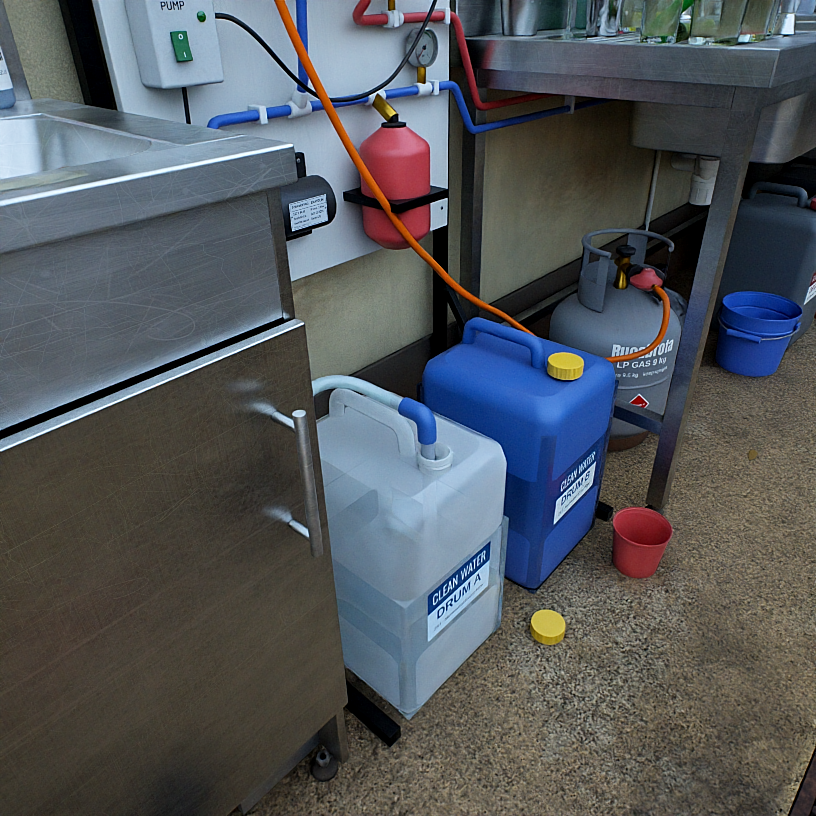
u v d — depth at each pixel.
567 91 1.176
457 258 1.565
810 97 1.372
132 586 0.538
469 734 1.021
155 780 0.641
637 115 1.570
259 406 0.573
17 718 0.501
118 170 0.432
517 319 1.750
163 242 0.474
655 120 1.546
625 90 1.108
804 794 0.936
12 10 0.767
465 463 1.079
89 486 0.478
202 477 0.553
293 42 0.896
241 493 0.593
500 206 1.621
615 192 2.048
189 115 0.866
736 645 1.150
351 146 1.001
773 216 1.940
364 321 1.400
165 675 0.601
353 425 1.018
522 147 1.604
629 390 1.510
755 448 1.639
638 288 1.419
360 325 1.395
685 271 2.667
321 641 0.771
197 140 0.518
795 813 0.914
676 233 2.347
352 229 1.188
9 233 0.381
